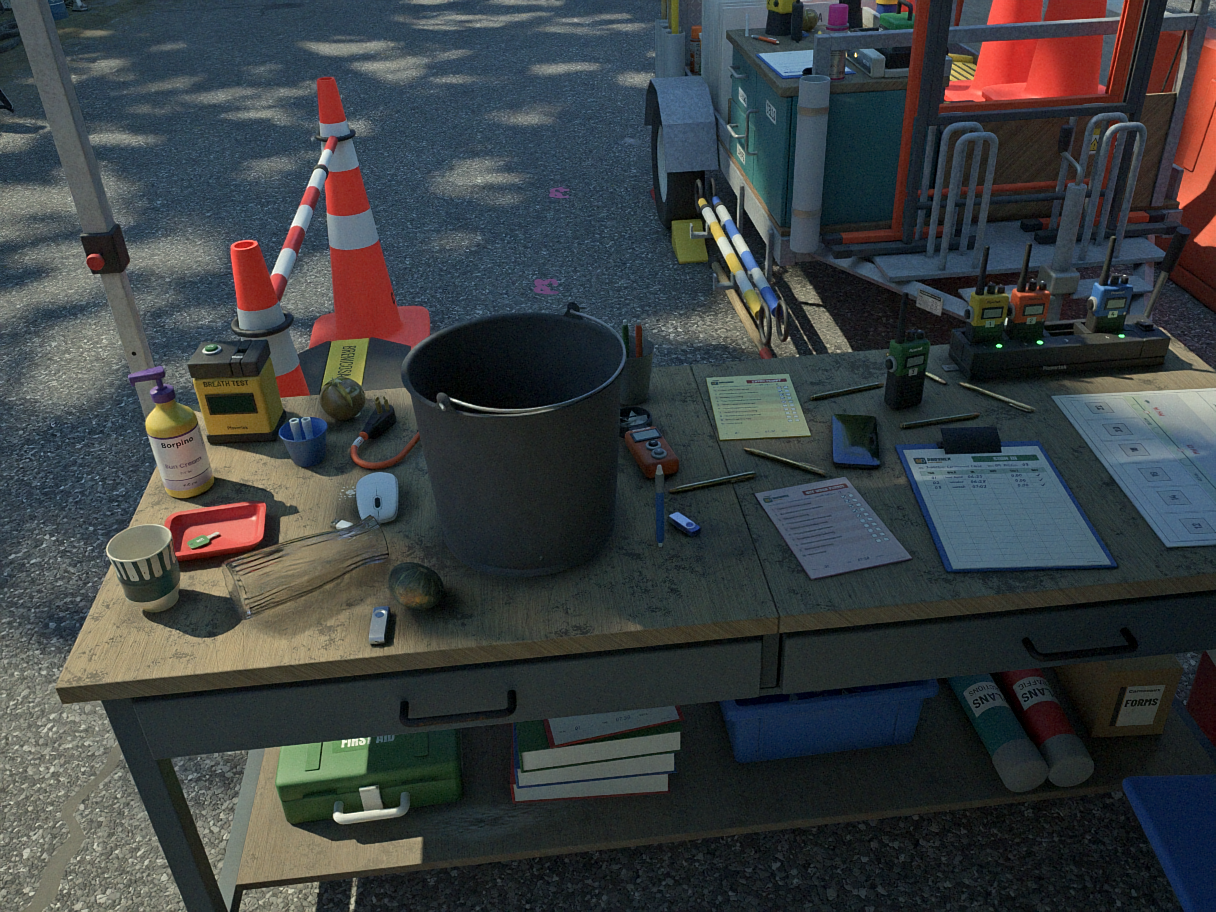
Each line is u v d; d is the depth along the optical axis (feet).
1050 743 6.000
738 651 4.676
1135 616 4.828
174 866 5.094
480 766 6.275
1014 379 6.162
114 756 7.279
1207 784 4.995
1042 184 10.675
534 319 5.039
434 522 5.167
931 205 10.311
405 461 5.632
